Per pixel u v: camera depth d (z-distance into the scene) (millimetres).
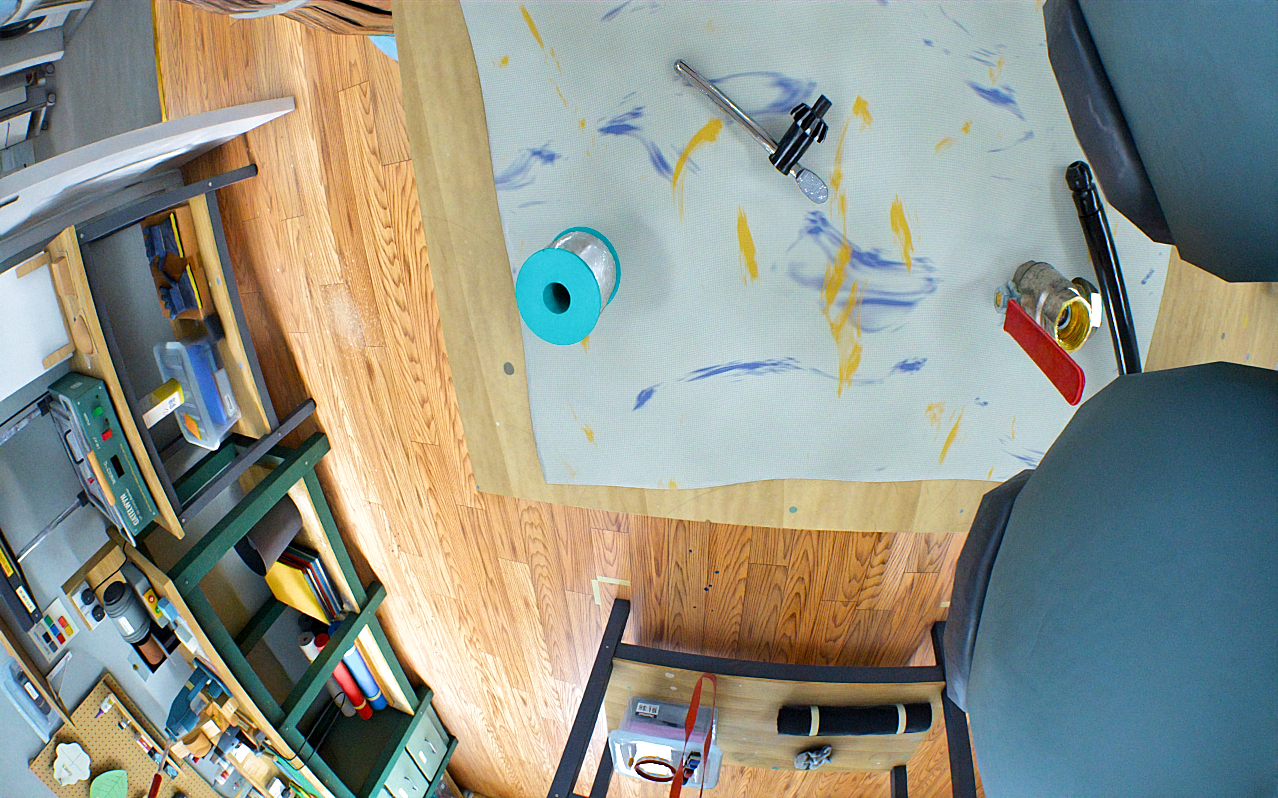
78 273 909
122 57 1576
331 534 1951
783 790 1985
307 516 1882
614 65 284
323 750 2254
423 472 1793
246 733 1444
